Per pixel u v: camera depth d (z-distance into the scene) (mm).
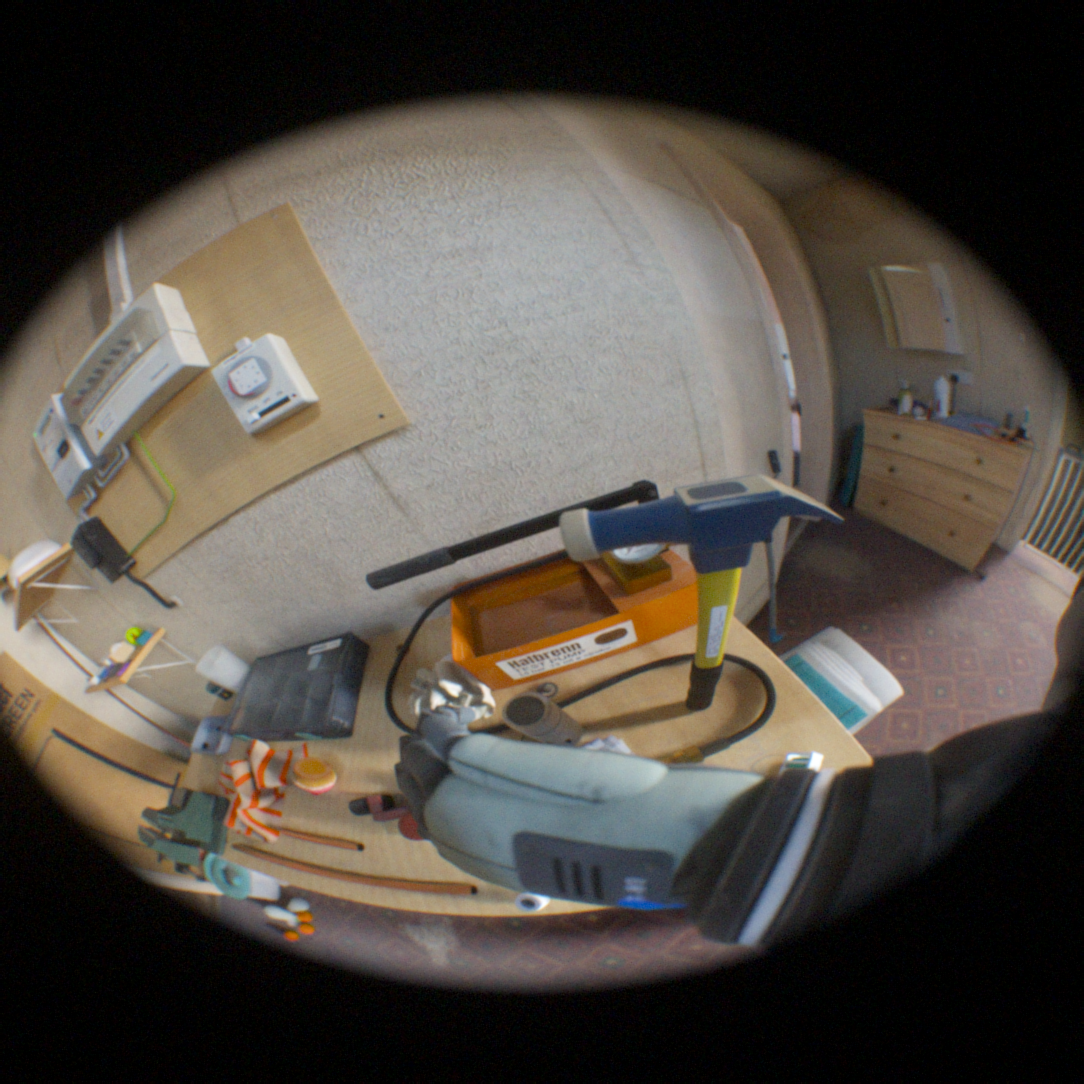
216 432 326
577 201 208
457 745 77
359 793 270
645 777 53
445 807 60
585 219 236
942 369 538
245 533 449
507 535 355
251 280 195
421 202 181
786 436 707
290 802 247
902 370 783
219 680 507
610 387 434
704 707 275
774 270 630
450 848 50
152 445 291
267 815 214
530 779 60
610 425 473
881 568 985
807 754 164
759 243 547
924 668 525
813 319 724
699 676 220
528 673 386
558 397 432
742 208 350
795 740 202
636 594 359
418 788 85
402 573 353
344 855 166
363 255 232
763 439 637
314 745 362
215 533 432
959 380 472
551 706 250
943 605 645
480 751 73
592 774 57
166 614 498
